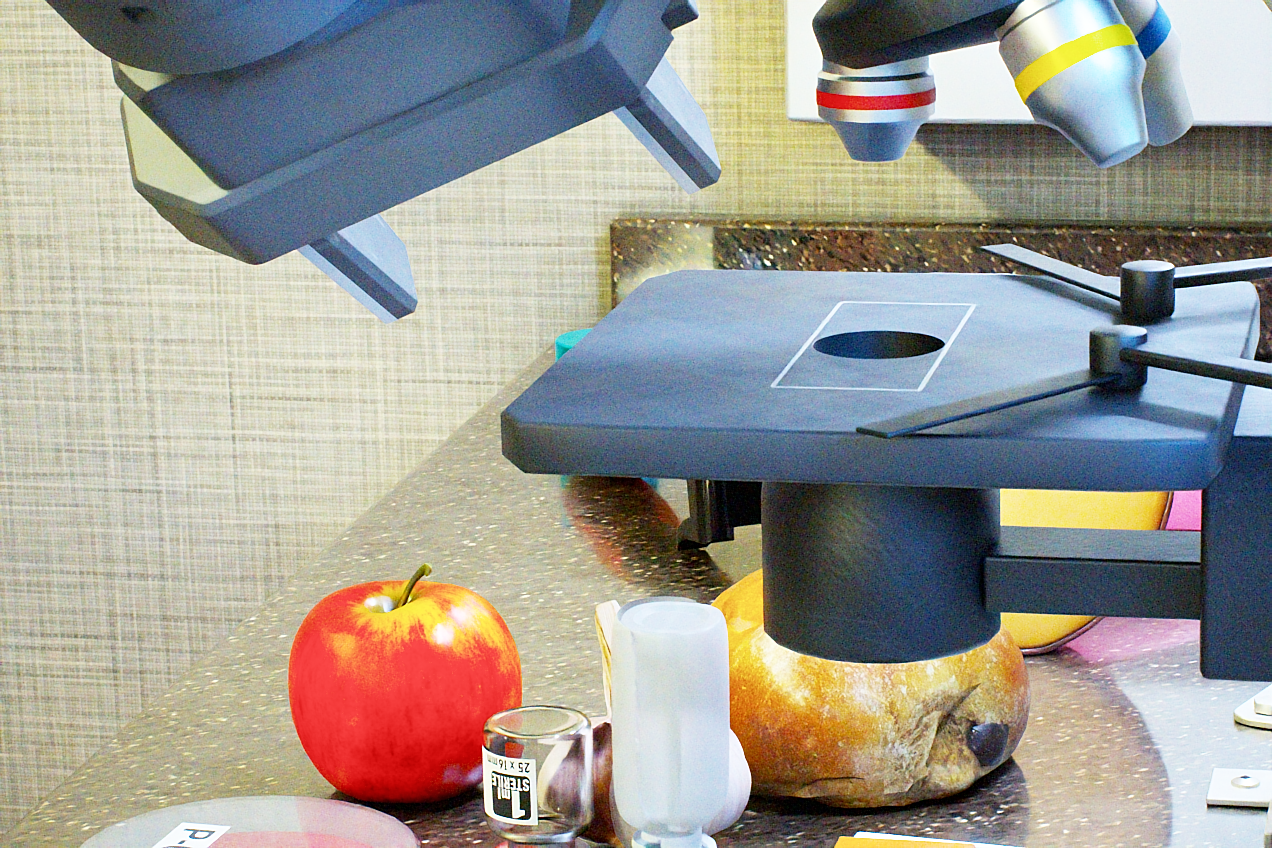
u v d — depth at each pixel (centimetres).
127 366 170.0
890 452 65.6
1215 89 144.6
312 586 126.3
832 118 70.9
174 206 76.8
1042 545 72.6
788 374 70.3
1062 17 66.9
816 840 100.6
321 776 106.9
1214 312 74.7
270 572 170.9
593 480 139.4
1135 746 107.6
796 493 71.9
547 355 160.7
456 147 76.0
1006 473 65.2
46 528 172.9
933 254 158.2
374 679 101.9
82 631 173.8
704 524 126.6
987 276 78.9
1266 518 69.1
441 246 165.2
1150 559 71.4
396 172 76.3
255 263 77.9
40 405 171.5
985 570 72.1
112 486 171.7
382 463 168.4
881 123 70.5
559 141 162.8
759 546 129.7
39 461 172.2
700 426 66.5
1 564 173.9
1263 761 106.0
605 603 99.6
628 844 97.5
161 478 171.0
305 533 170.0
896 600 71.4
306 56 72.9
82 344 170.3
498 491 138.1
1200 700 111.6
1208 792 102.8
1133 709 110.9
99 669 174.1
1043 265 78.0
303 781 106.5
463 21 73.1
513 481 139.5
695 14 76.0
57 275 169.7
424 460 143.3
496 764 95.0
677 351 72.6
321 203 76.6
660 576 126.4
